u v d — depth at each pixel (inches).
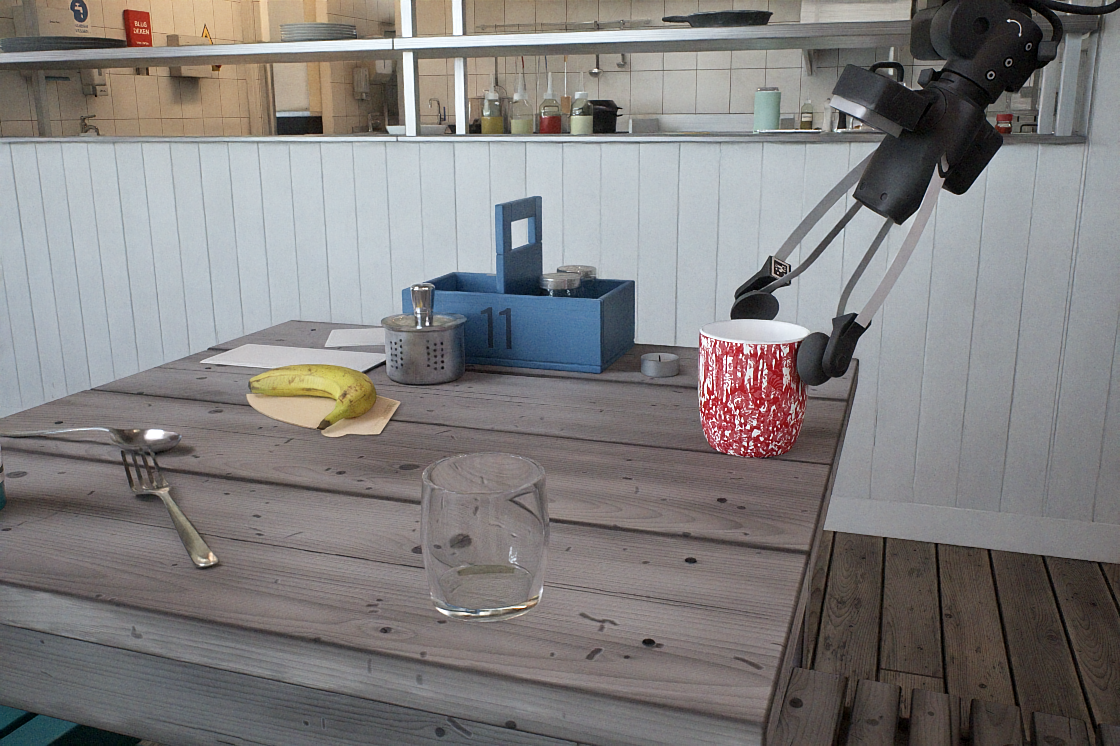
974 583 88.10
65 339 125.14
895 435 95.28
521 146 100.38
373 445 31.71
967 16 28.02
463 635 20.14
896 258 28.45
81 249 121.01
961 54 28.32
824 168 91.66
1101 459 89.99
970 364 91.65
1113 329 87.18
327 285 111.25
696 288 98.11
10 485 28.53
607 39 93.40
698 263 97.47
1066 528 92.05
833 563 92.27
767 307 32.65
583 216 100.04
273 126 275.81
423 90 256.88
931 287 91.16
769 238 94.73
